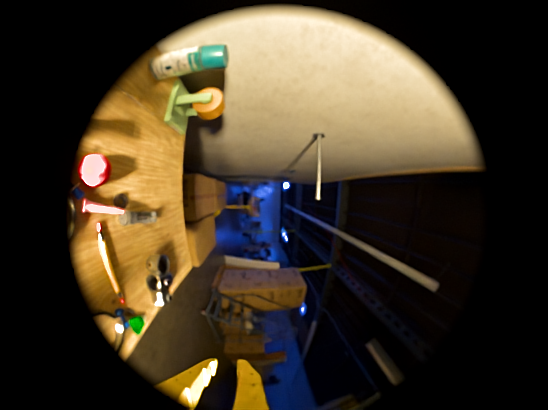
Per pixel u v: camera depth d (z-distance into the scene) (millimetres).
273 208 18713
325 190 6852
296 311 10978
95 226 89
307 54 191
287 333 10327
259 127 674
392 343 1884
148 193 229
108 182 112
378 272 3195
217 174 2435
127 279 143
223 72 247
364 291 3435
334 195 5979
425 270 1738
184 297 1359
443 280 1257
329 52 172
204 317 1802
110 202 121
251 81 307
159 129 221
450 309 898
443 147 381
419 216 2039
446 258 1297
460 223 1073
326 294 5750
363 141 704
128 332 97
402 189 2499
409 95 213
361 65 185
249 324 2685
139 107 132
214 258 2908
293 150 1089
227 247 4366
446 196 1362
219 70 235
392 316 2165
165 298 207
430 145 436
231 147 997
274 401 3673
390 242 2842
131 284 150
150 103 157
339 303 4618
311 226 8826
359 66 191
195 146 871
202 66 152
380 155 870
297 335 9811
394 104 291
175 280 322
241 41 146
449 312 892
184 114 291
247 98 403
